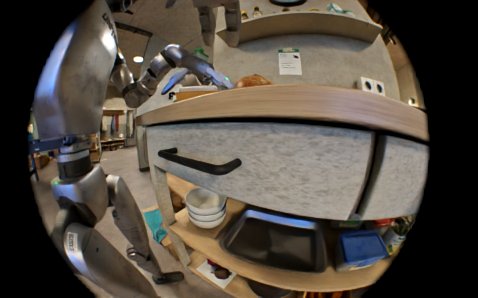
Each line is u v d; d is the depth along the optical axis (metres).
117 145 4.016
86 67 0.066
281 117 0.095
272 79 0.474
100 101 0.144
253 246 0.262
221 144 0.142
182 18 1.230
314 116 0.076
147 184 1.478
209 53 2.636
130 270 0.083
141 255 0.240
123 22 0.759
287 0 0.275
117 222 0.203
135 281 0.070
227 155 0.139
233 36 0.164
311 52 0.346
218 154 0.146
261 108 0.099
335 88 0.062
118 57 0.185
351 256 0.087
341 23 0.152
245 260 0.212
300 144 0.096
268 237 0.291
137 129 1.780
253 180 0.126
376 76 0.180
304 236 0.262
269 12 0.376
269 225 0.346
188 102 0.145
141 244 0.249
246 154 0.126
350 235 0.147
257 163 0.121
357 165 0.066
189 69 0.243
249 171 0.127
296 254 0.204
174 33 1.620
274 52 0.438
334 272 0.096
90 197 0.100
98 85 0.118
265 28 0.367
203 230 0.330
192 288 0.308
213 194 0.423
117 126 3.915
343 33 0.199
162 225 0.556
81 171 0.100
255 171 0.123
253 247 0.258
